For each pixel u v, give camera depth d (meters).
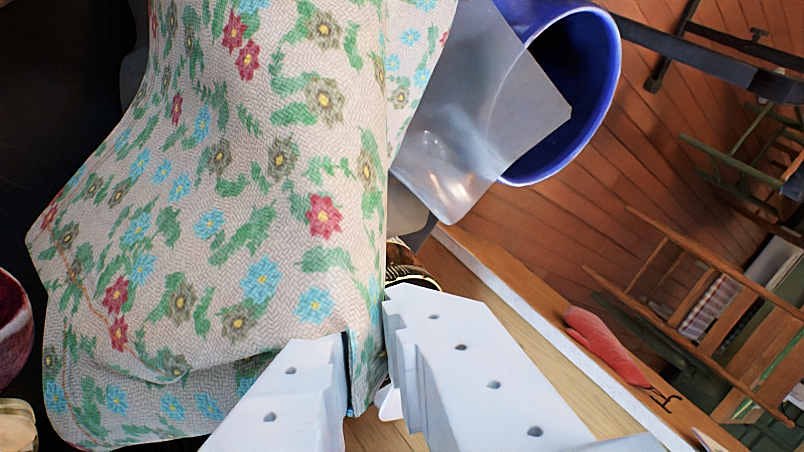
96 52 0.217
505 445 0.071
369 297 0.102
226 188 0.120
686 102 2.441
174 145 0.140
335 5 0.119
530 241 2.307
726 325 2.254
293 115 0.109
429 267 1.754
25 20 0.200
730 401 2.386
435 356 0.089
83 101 0.224
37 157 0.225
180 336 0.111
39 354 0.269
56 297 0.141
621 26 1.266
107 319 0.125
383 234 0.115
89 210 0.151
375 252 0.110
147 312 0.118
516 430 0.073
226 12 0.124
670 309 3.541
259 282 0.105
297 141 0.108
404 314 0.101
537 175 0.293
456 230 1.869
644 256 3.049
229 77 0.121
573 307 1.574
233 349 0.103
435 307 0.102
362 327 0.096
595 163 2.278
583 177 2.283
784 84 1.037
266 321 0.101
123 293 0.124
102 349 0.125
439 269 1.729
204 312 0.109
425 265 1.765
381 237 0.113
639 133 2.352
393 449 1.677
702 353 2.296
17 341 0.172
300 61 0.113
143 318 0.118
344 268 0.099
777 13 2.486
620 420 1.320
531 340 1.497
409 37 0.212
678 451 1.220
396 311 0.102
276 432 0.077
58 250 0.150
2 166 0.219
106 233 0.139
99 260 0.135
